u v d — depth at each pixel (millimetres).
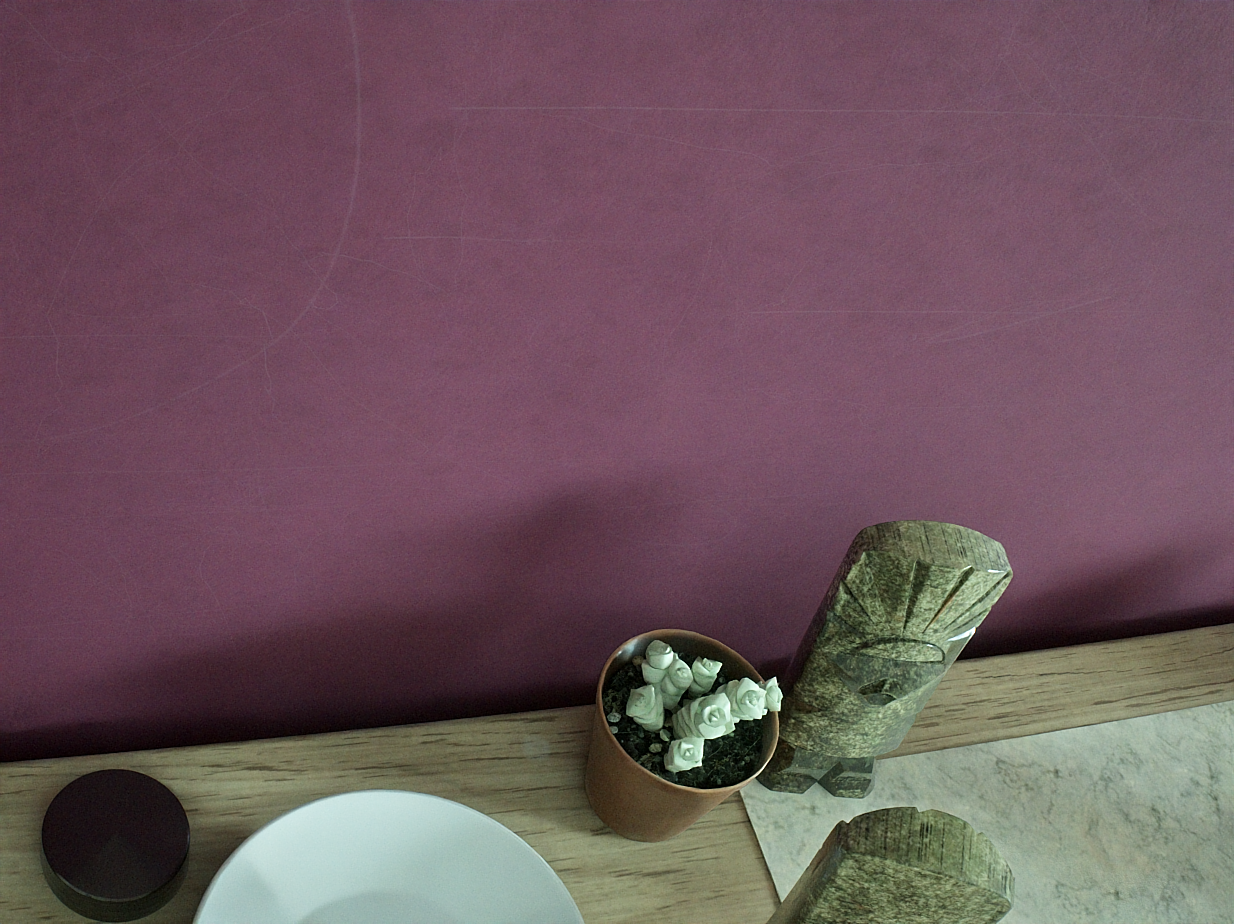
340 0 286
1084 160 385
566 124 327
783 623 525
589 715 488
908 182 372
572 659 501
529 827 456
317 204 323
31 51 273
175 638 428
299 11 285
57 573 391
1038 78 357
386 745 460
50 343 330
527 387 390
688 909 452
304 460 386
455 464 405
